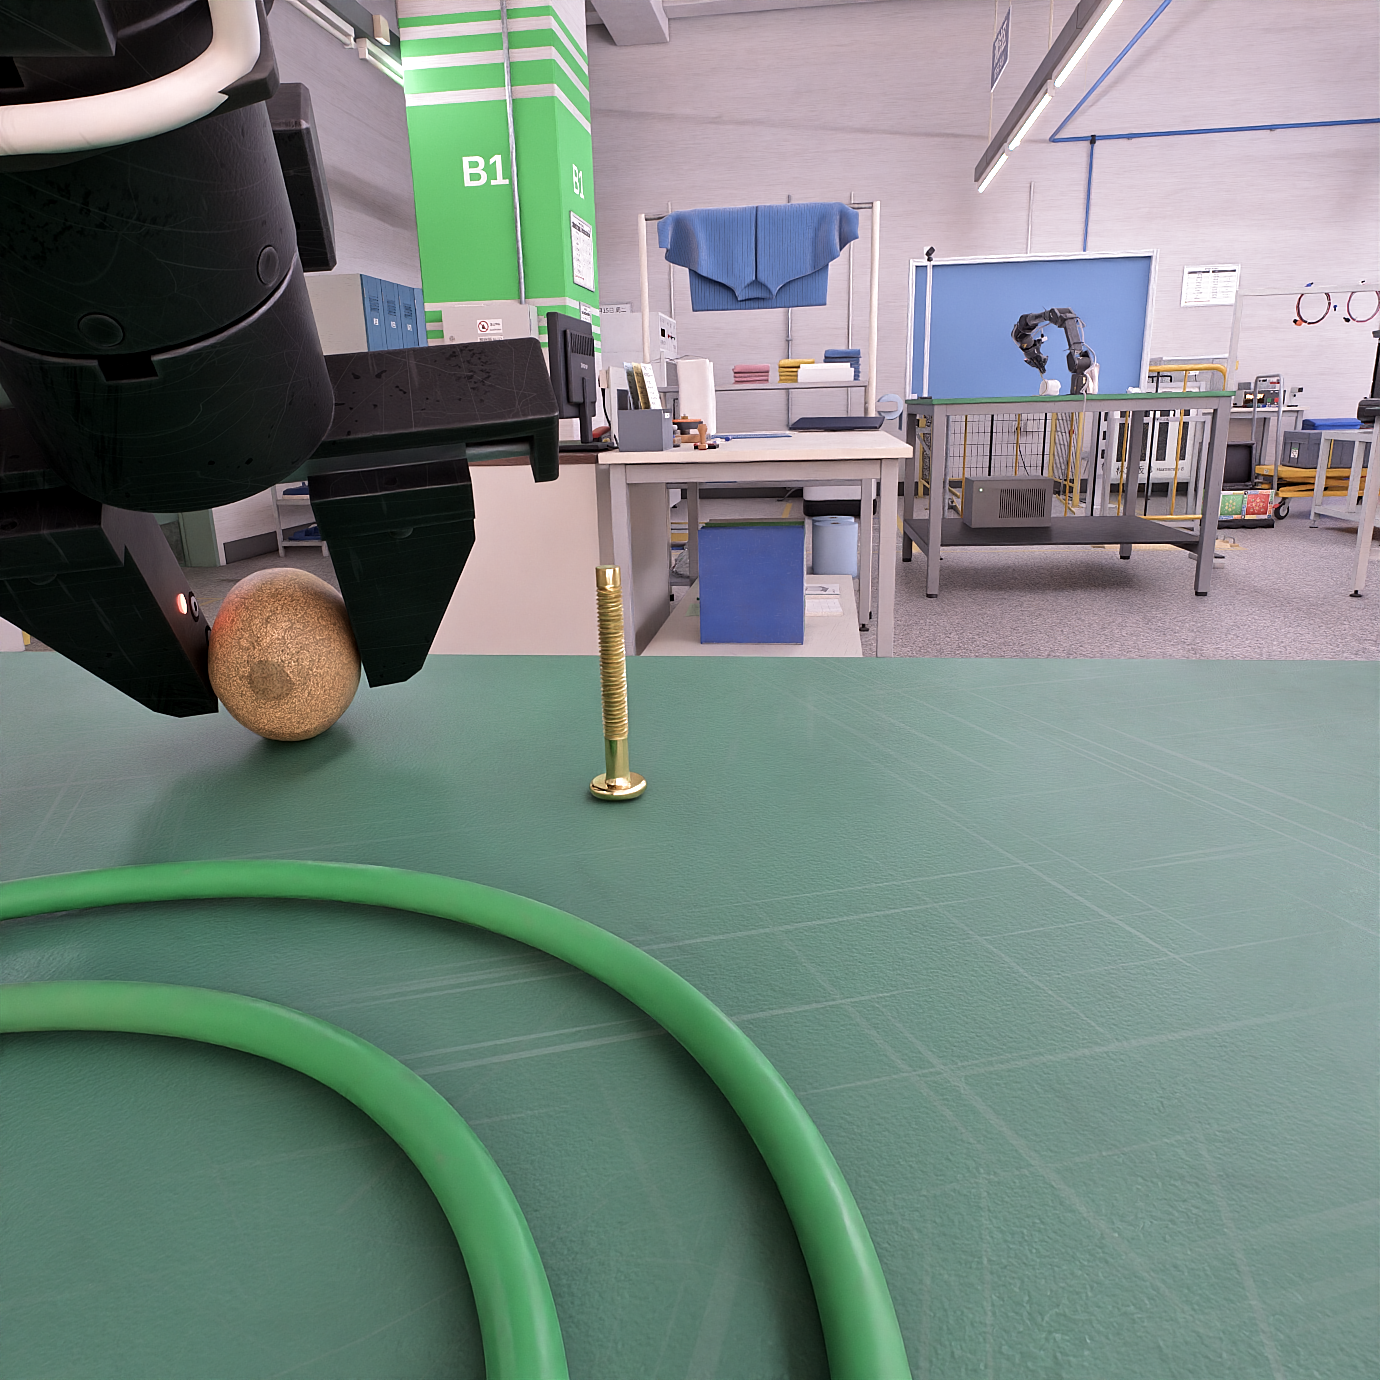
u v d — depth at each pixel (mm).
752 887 190
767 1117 118
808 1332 99
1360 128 8085
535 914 167
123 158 140
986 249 8690
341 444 210
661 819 223
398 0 4568
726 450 2416
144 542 233
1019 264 5148
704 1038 134
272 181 166
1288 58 8025
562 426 4986
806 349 9110
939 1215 113
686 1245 110
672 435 2606
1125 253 5063
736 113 8670
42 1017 147
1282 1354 95
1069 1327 99
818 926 175
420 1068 140
